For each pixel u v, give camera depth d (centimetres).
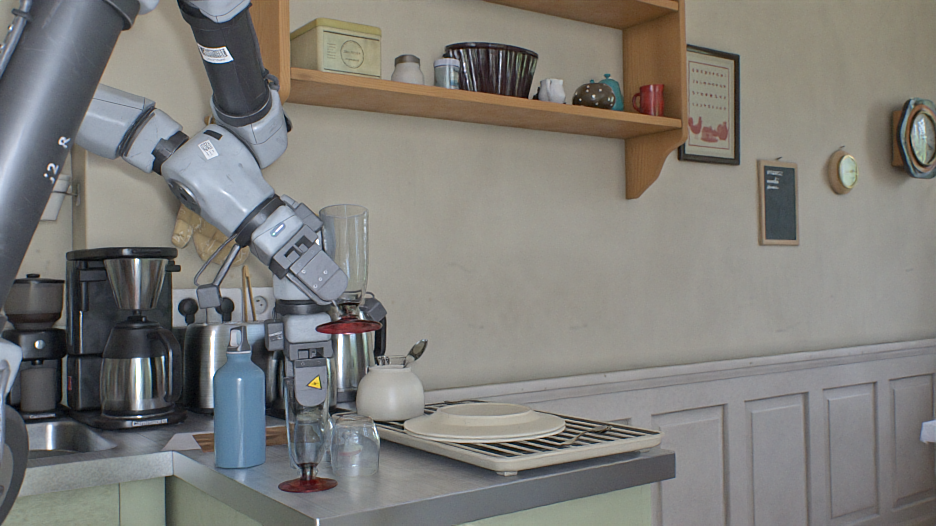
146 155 111.4
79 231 185.7
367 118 219.2
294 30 198.5
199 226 188.7
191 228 188.2
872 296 349.1
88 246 180.7
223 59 86.7
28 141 60.5
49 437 170.9
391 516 102.3
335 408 177.2
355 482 114.1
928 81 378.8
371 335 200.6
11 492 64.0
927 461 366.3
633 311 271.5
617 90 256.0
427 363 227.5
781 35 319.0
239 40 85.8
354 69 193.5
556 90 228.4
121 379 160.0
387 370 149.8
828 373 326.6
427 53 230.1
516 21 247.7
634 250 272.5
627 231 270.9
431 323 228.6
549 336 251.6
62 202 183.7
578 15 255.4
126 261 161.3
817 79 331.3
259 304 199.4
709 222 293.3
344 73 192.0
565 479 117.8
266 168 203.5
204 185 93.9
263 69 94.5
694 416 284.5
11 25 61.4
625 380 263.5
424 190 228.4
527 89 231.7
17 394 177.6
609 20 261.0
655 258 277.8
